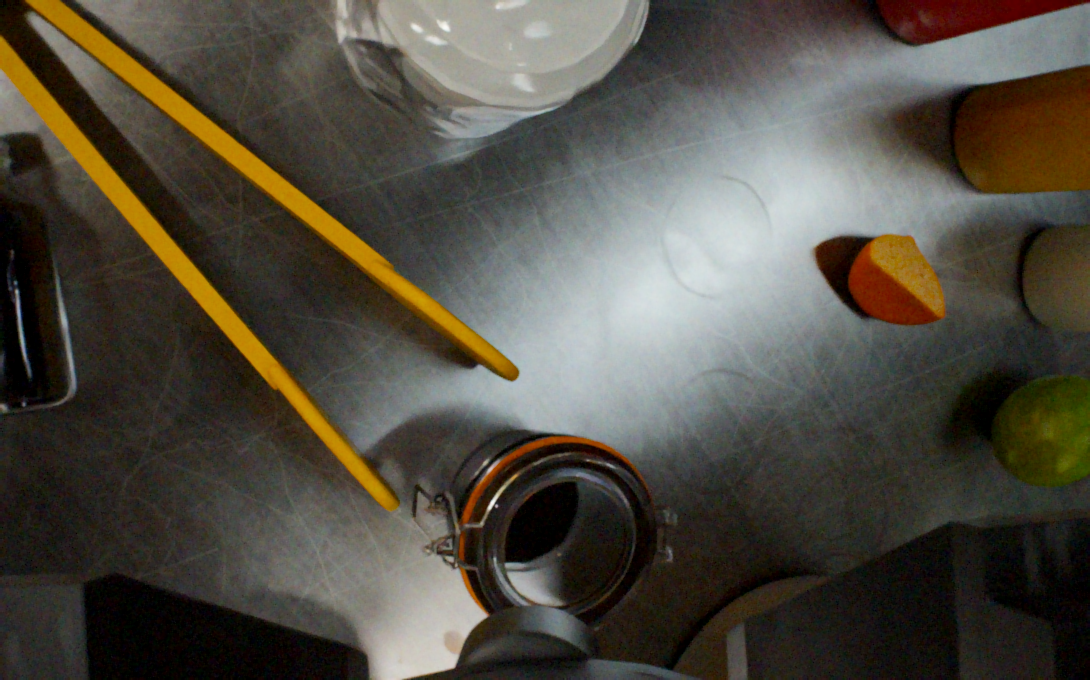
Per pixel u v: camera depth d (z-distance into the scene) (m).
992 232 0.461
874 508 0.456
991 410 0.475
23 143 0.313
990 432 0.477
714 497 0.423
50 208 0.318
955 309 0.458
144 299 0.333
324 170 0.349
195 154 0.333
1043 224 0.472
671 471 0.414
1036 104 0.392
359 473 0.321
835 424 0.441
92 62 0.317
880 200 0.435
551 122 0.376
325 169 0.349
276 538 0.360
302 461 0.359
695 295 0.407
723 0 0.395
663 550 0.364
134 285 0.331
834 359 0.436
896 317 0.425
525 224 0.378
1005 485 0.485
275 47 0.337
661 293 0.402
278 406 0.354
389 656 0.381
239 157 0.309
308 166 0.347
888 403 0.451
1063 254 0.443
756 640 0.128
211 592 0.354
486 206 0.371
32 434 0.325
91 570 0.337
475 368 0.378
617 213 0.391
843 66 0.419
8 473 0.324
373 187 0.356
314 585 0.367
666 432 0.411
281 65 0.339
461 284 0.372
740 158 0.407
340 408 0.362
